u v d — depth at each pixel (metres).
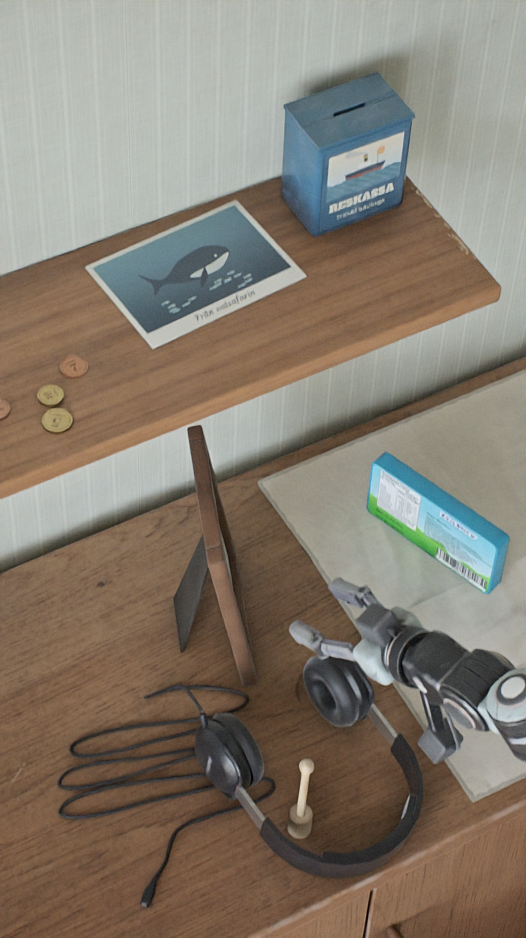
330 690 1.703
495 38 1.683
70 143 1.520
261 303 1.573
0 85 1.443
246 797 1.651
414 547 1.870
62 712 1.746
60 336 1.545
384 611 1.499
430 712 1.517
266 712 1.752
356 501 1.904
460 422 1.970
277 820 1.684
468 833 1.686
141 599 1.825
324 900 1.639
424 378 2.010
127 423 1.490
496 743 1.737
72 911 1.627
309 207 1.602
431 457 1.941
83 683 1.766
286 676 1.776
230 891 1.642
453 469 1.931
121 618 1.811
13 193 1.528
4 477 1.454
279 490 1.910
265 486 1.912
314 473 1.924
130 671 1.775
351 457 1.938
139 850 1.663
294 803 1.695
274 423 1.933
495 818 1.694
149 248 1.607
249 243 1.614
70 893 1.637
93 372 1.522
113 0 1.438
